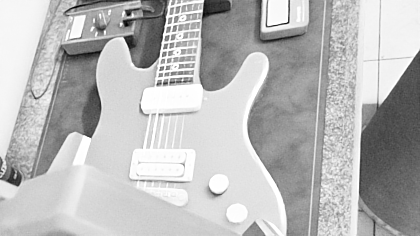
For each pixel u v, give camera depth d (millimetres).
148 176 466
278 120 486
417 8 1217
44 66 702
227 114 445
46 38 724
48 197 65
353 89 463
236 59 538
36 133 658
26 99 694
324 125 462
